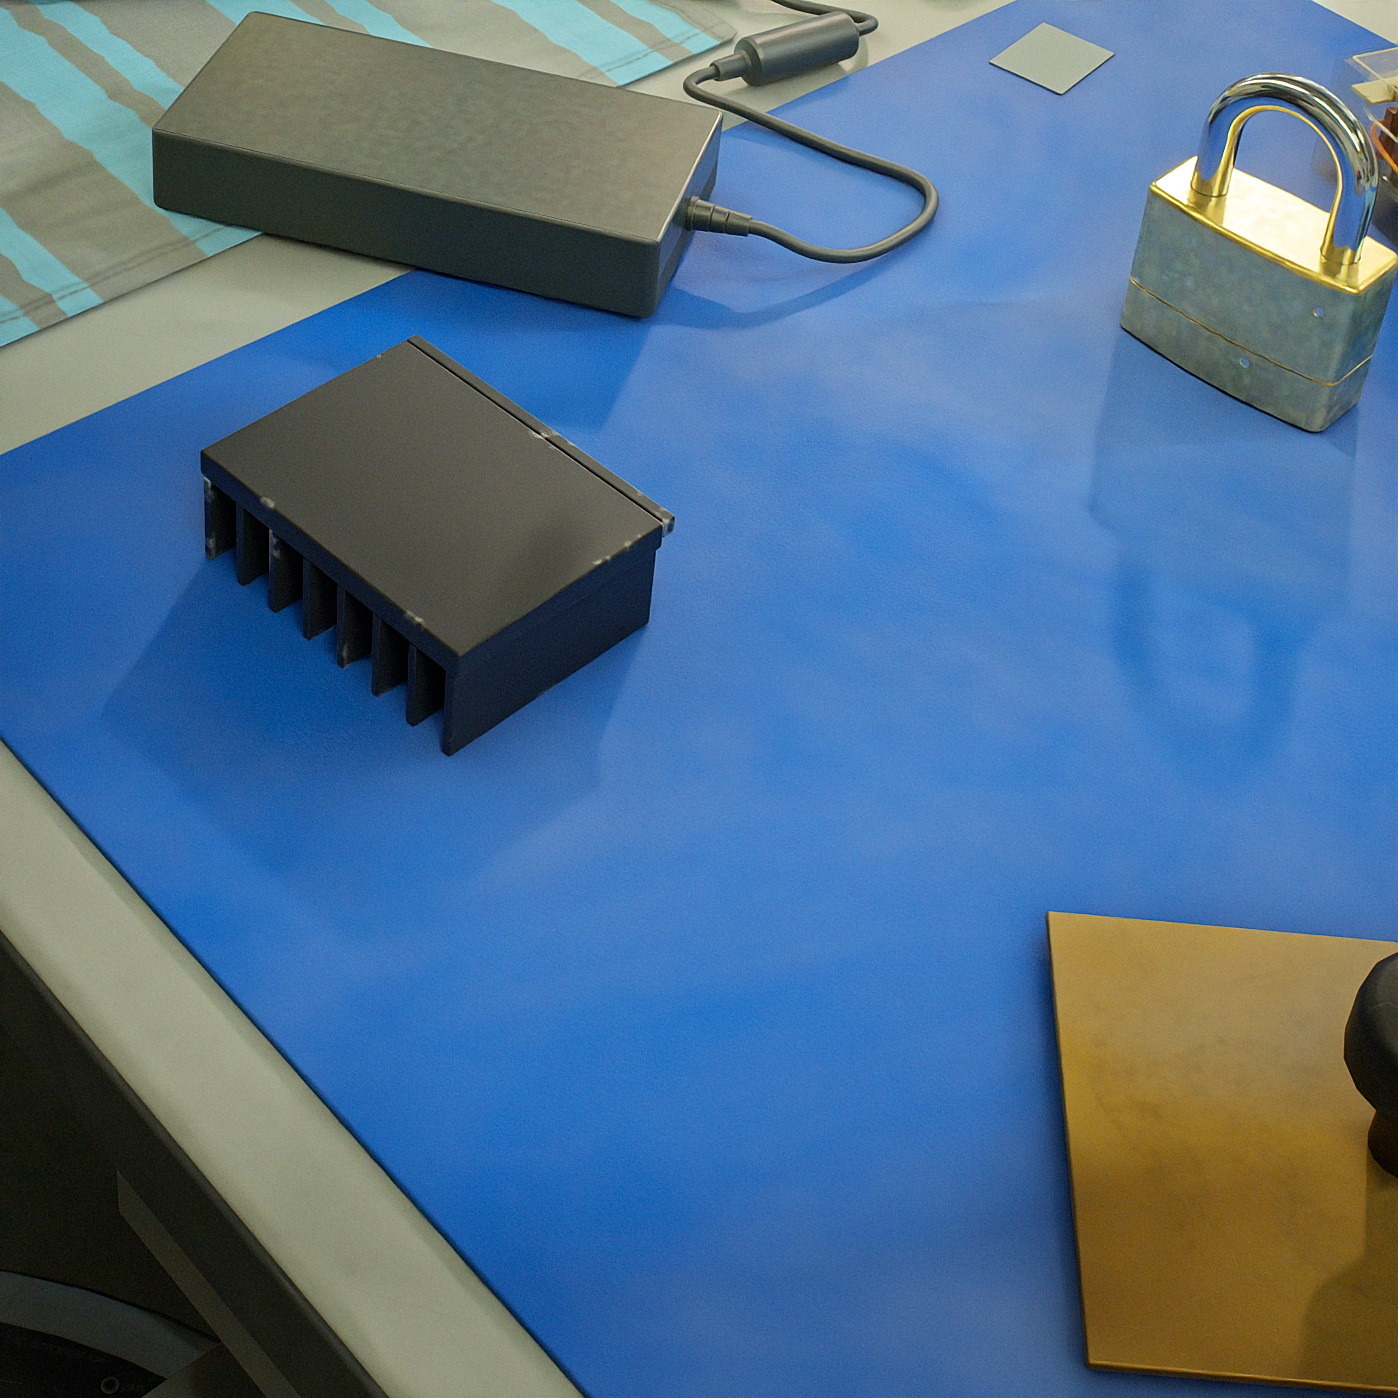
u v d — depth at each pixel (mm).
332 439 499
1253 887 459
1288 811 474
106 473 525
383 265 590
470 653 458
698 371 564
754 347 572
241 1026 424
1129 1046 424
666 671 492
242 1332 486
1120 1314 386
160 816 455
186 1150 408
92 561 505
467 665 459
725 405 556
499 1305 388
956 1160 411
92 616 493
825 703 488
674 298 584
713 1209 401
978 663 499
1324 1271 394
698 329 576
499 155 586
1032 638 506
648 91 655
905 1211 403
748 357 569
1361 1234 399
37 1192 1389
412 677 469
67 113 627
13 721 470
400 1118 410
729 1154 409
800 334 577
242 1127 409
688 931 443
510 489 491
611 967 436
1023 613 511
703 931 443
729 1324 386
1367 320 551
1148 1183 404
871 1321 388
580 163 586
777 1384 379
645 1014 429
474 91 608
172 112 591
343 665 486
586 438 544
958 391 565
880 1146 412
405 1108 411
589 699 485
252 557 500
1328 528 537
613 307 574
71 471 525
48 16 662
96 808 456
